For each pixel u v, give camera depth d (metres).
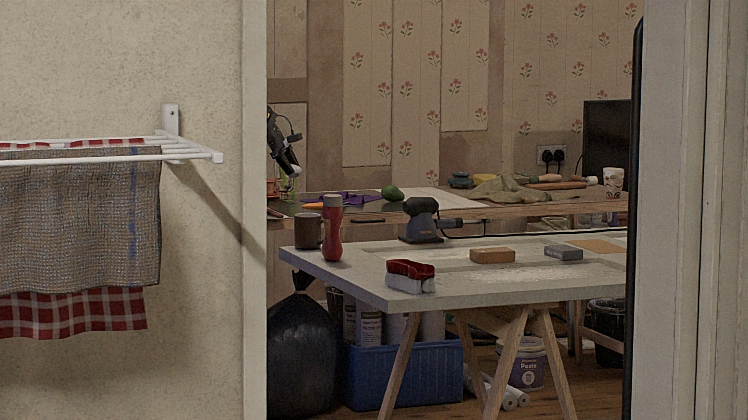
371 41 8.076
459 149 8.311
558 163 8.483
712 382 3.716
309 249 5.319
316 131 8.042
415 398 6.730
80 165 2.914
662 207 3.759
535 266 5.148
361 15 8.041
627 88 8.587
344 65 8.045
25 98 3.181
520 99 8.389
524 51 8.361
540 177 7.198
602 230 5.682
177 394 3.362
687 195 3.685
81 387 3.293
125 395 3.326
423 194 6.899
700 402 3.740
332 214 5.104
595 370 7.327
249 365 3.387
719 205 3.661
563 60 8.442
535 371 6.965
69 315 3.075
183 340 3.352
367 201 6.680
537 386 6.986
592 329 8.077
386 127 8.162
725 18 3.604
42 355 3.258
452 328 8.071
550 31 8.396
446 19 8.194
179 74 3.277
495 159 8.386
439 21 8.183
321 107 8.035
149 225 2.963
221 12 3.289
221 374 3.389
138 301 3.120
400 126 8.186
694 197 3.692
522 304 4.836
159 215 3.002
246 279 3.361
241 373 3.399
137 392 3.333
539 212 6.680
